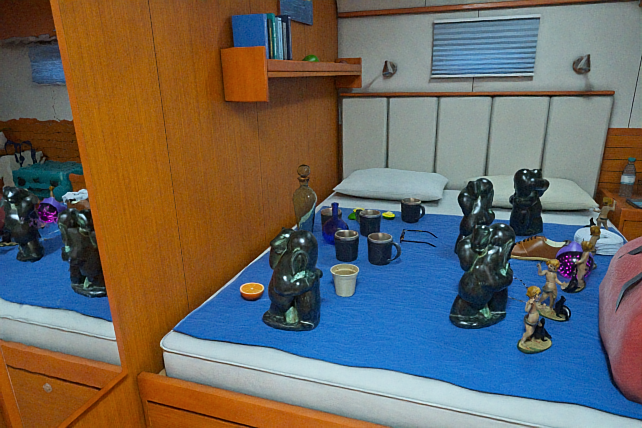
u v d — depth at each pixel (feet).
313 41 7.691
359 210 6.566
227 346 3.920
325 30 8.246
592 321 4.128
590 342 3.812
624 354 3.053
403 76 8.820
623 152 8.014
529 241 5.471
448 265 5.388
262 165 6.168
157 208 4.131
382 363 3.594
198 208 4.767
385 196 8.055
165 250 4.291
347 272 4.828
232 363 3.759
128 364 3.925
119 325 3.782
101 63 3.383
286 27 5.570
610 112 7.779
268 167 6.358
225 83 5.011
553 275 4.176
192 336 4.074
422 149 8.952
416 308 4.423
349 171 9.591
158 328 4.283
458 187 8.954
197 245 4.804
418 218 6.839
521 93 8.068
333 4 8.572
